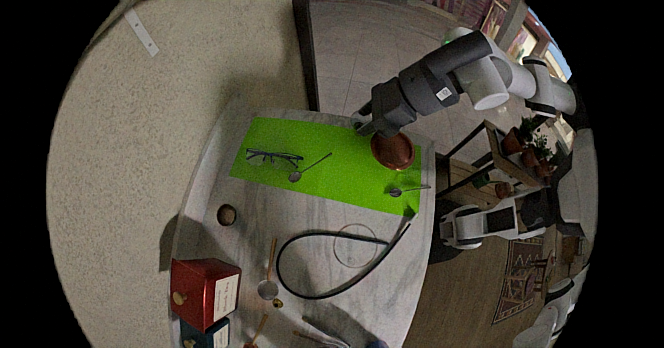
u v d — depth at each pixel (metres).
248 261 0.318
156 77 0.141
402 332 0.257
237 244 0.329
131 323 0.099
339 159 0.367
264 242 0.328
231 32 0.248
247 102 0.413
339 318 0.279
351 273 0.304
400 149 0.332
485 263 1.015
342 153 0.371
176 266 0.195
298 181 0.358
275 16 0.359
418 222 0.323
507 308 0.783
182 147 0.262
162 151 0.213
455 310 0.935
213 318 0.198
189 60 0.191
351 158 0.367
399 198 0.338
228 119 0.360
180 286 0.185
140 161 0.168
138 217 0.175
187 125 0.258
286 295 0.297
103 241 0.091
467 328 0.845
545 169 0.360
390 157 0.328
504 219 0.393
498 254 1.014
